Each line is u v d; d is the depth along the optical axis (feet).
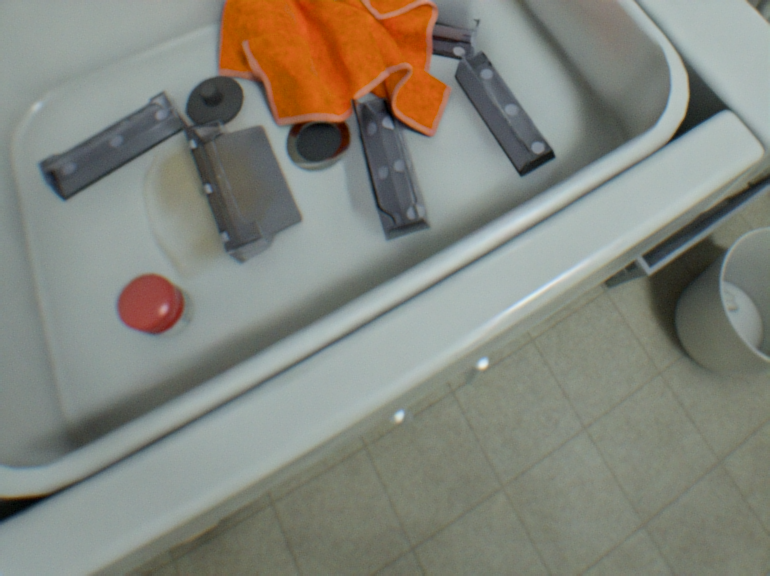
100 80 1.683
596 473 2.960
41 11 1.447
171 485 0.854
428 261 1.081
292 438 0.903
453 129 1.658
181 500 0.844
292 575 2.647
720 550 2.779
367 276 1.426
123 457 0.893
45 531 0.804
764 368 2.700
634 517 2.853
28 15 1.435
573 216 1.132
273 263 1.430
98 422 1.213
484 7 1.901
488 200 1.549
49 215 1.457
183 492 0.850
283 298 1.386
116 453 0.879
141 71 1.707
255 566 2.657
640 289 3.503
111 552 0.802
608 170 1.194
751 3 3.654
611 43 1.547
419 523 2.802
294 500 2.825
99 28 1.584
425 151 1.617
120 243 1.432
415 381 0.970
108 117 1.620
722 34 1.392
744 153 1.222
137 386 1.259
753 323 3.402
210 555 2.667
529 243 1.099
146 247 1.431
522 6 1.908
